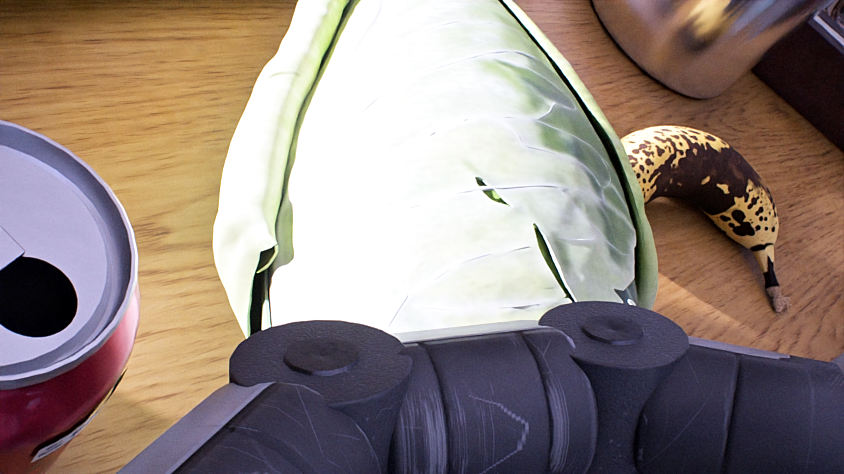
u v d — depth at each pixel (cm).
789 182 62.3
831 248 60.7
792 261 57.0
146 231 32.8
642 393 12.6
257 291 31.9
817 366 12.9
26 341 16.1
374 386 11.4
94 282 17.4
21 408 15.9
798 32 65.4
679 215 52.6
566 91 31.6
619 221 28.6
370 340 12.6
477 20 32.1
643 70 58.8
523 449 12.1
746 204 51.8
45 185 17.9
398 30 31.0
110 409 28.8
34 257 16.9
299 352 12.1
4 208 17.1
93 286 17.3
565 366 12.5
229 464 9.6
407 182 26.1
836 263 60.0
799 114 69.1
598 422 12.7
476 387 12.1
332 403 11.1
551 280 25.1
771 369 12.6
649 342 13.1
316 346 12.2
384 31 31.3
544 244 25.9
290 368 11.8
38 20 35.0
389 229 25.4
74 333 16.6
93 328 17.1
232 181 27.8
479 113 27.6
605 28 59.1
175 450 10.0
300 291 26.1
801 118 68.9
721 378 12.6
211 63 38.8
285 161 28.8
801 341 52.8
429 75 28.7
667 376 12.7
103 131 34.0
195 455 9.8
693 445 12.4
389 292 24.5
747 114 64.2
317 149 28.1
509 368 12.3
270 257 27.1
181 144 35.7
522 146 27.3
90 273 17.4
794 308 54.2
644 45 57.7
